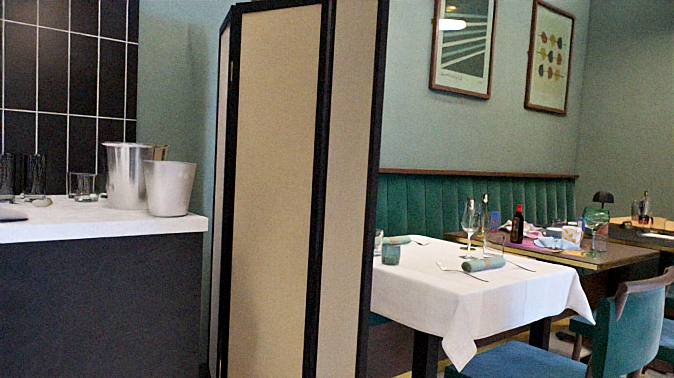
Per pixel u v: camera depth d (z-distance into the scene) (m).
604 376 1.209
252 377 1.787
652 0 3.929
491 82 3.451
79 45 1.847
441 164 3.242
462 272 1.587
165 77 2.064
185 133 2.141
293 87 1.648
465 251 2.010
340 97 1.467
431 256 1.867
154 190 1.437
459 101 3.297
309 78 1.614
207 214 2.241
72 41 1.832
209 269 2.273
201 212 2.222
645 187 3.974
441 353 2.545
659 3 3.891
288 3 1.638
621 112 4.109
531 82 3.802
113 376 1.385
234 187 1.793
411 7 2.931
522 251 2.154
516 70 3.683
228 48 1.875
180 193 1.462
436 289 1.429
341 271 1.419
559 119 4.153
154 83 2.038
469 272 1.624
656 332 1.347
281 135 1.680
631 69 4.049
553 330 3.377
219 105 2.114
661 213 3.889
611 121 4.169
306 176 1.634
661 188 3.888
